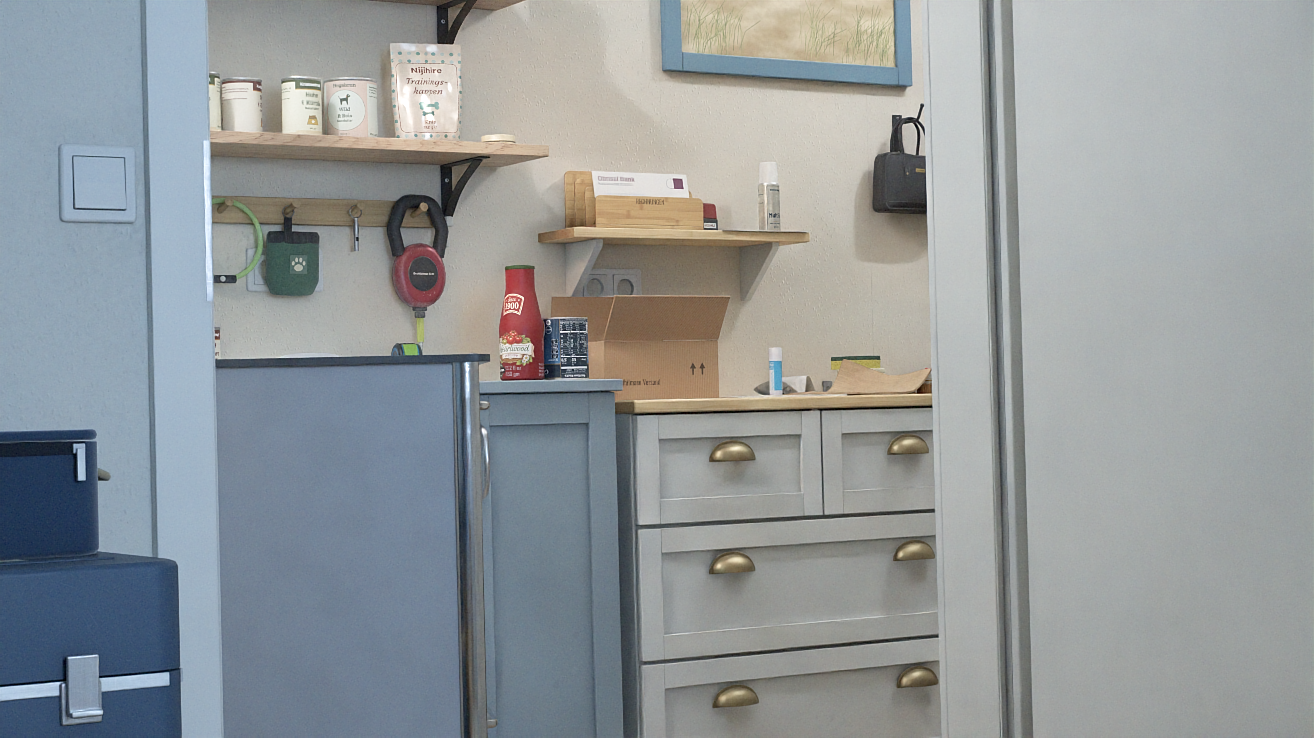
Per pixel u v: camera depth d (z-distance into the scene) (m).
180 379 2.392
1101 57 2.817
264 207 4.232
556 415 4.107
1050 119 2.898
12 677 1.905
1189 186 2.692
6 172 2.318
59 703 1.926
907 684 4.494
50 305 2.338
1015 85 2.954
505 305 4.105
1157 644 2.747
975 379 3.029
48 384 2.334
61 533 2.080
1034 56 2.922
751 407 4.332
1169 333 2.723
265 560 2.751
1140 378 2.766
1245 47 2.614
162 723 1.977
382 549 2.774
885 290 5.007
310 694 2.757
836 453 4.440
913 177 4.956
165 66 2.393
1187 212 2.695
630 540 4.222
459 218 4.463
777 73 4.845
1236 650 2.638
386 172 4.384
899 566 4.523
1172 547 2.724
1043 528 2.919
